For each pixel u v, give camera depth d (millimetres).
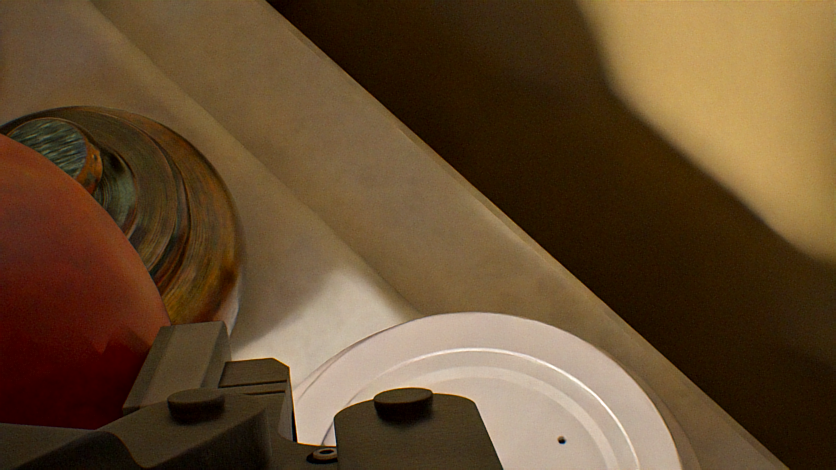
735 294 673
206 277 496
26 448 155
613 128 664
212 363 206
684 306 710
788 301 647
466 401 175
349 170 589
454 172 591
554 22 648
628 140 661
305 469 177
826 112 557
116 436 160
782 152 590
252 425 177
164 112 568
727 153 616
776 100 574
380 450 163
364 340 393
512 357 392
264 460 179
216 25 613
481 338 393
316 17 799
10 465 150
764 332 675
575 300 568
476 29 695
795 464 723
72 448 155
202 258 498
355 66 801
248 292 541
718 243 659
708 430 549
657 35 602
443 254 575
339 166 589
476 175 778
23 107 570
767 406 710
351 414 175
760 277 651
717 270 672
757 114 587
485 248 576
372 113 598
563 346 392
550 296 569
